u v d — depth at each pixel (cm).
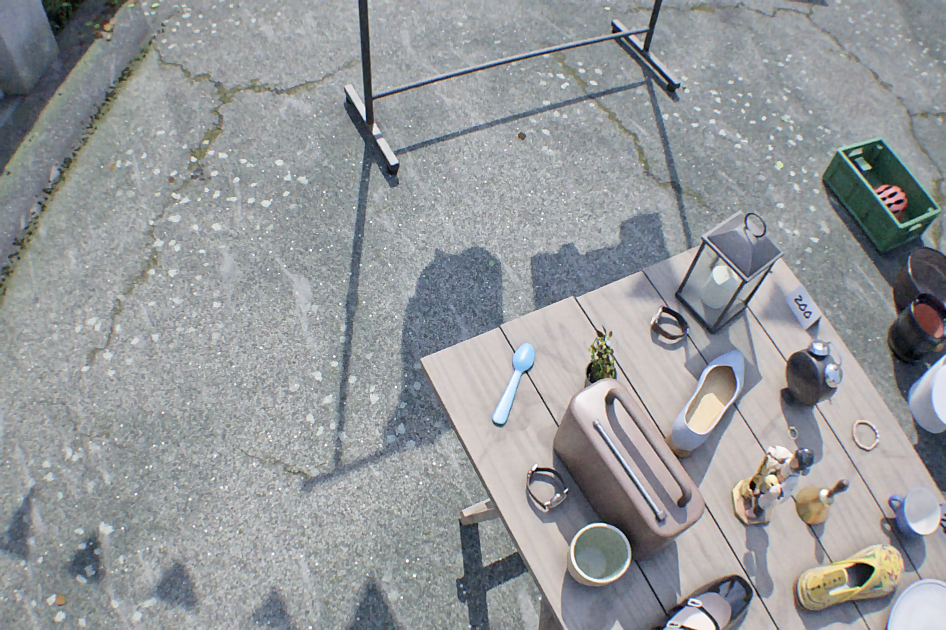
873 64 297.1
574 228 229.7
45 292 210.1
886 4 334.6
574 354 121.0
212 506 177.8
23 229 224.3
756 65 284.5
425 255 221.8
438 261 220.8
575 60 276.0
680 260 132.3
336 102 257.3
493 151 246.2
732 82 276.2
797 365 112.4
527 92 263.7
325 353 203.0
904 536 103.9
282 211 229.2
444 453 188.9
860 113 274.2
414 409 195.1
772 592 99.7
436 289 215.5
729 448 112.6
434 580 171.0
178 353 200.9
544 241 226.4
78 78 266.8
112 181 235.2
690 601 95.7
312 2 292.9
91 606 160.6
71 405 190.2
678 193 240.3
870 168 241.0
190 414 191.2
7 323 203.3
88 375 195.6
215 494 179.6
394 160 234.1
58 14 279.5
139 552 169.6
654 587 100.5
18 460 179.9
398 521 178.7
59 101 259.1
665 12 300.7
